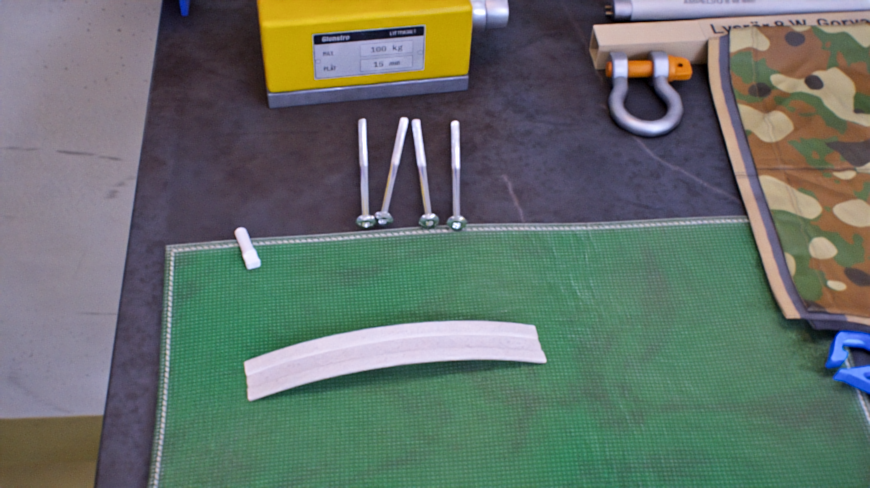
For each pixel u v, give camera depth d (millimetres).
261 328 598
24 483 1481
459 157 681
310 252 634
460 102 724
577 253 641
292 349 578
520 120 714
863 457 557
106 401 567
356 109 716
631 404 575
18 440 1457
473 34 770
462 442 557
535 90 734
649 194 675
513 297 618
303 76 697
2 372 1344
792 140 701
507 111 719
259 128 701
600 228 654
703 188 680
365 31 678
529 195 671
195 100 716
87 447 1482
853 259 638
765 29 742
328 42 680
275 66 687
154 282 618
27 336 1294
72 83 1014
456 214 646
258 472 537
